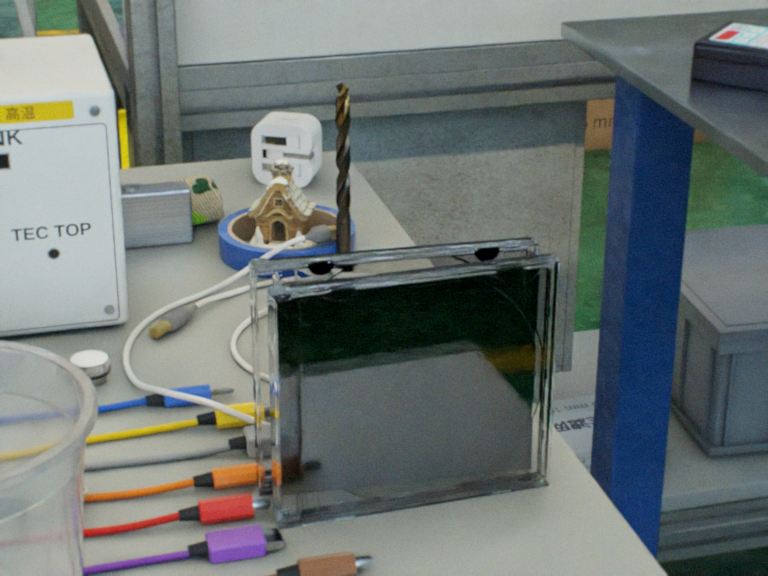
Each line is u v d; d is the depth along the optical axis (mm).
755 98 1084
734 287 1942
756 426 1905
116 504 790
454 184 1619
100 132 919
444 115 1586
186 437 852
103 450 839
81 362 902
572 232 1678
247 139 1540
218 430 859
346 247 1052
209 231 1123
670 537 1800
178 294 1024
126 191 1083
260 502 777
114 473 817
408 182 1604
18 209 924
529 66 1525
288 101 1485
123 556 748
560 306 1711
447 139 1597
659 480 1376
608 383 1348
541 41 1521
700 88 1105
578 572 738
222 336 967
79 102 909
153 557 740
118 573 735
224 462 828
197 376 918
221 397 894
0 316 947
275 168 1073
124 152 2478
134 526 764
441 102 1514
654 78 1127
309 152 1192
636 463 1363
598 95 1556
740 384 1875
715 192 3430
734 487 1851
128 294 1023
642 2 1529
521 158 1628
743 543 1833
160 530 768
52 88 912
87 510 785
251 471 803
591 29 1251
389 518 779
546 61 1526
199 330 974
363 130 1569
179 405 883
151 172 1235
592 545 758
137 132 1404
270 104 1481
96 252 947
